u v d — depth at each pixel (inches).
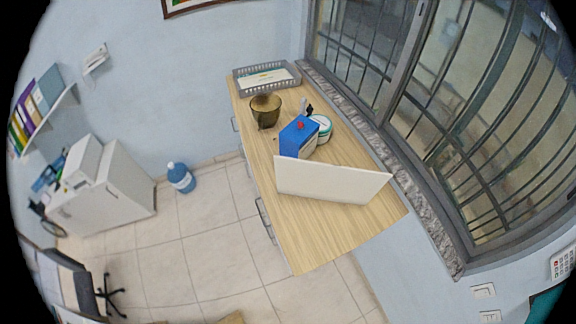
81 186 25.60
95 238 40.61
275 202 24.88
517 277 6.08
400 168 26.21
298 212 24.23
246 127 32.97
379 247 36.15
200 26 32.00
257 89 37.98
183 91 43.07
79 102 22.56
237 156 74.27
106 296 25.02
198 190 63.64
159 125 46.39
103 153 35.08
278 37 43.62
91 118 28.67
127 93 32.93
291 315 41.22
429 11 13.58
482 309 9.80
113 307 24.05
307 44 41.80
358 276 49.28
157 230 51.67
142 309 31.48
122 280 35.37
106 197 33.83
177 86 40.94
